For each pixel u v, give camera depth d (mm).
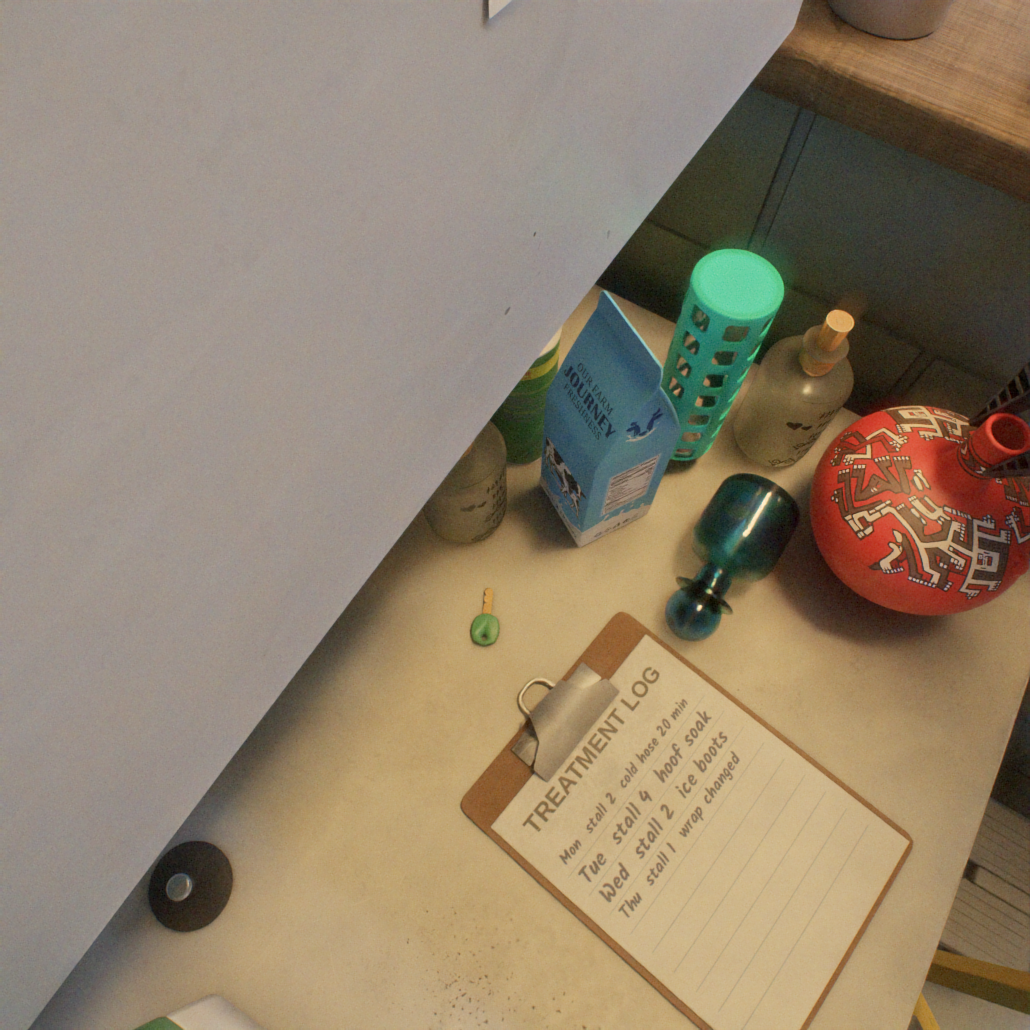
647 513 714
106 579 104
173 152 78
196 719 150
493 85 126
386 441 163
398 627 662
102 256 77
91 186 71
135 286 83
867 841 585
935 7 485
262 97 84
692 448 683
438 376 170
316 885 572
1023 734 1168
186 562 119
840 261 665
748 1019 532
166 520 109
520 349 210
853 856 580
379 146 108
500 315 184
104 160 71
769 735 620
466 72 117
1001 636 665
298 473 137
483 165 138
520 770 608
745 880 573
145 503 103
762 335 542
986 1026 1282
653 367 473
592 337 518
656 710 628
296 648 178
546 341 227
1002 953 1126
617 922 559
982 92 482
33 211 68
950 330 657
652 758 612
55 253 72
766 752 614
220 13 74
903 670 651
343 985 543
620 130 190
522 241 172
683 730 622
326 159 100
